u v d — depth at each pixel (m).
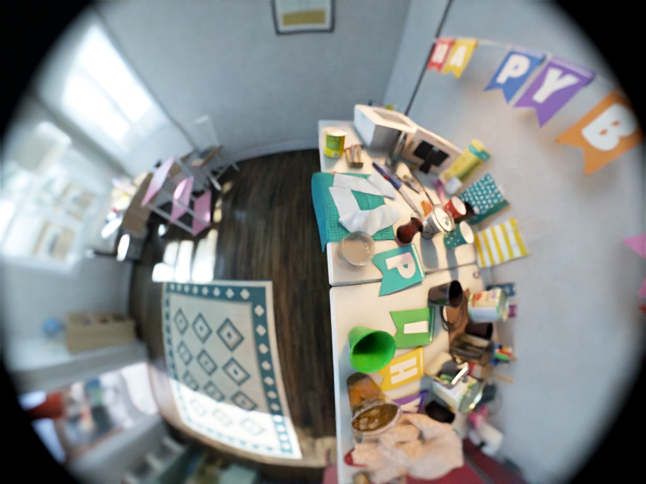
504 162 0.178
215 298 0.947
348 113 1.051
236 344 0.833
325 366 0.815
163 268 0.998
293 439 0.490
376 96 0.804
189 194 0.861
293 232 1.148
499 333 0.212
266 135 1.249
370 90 0.747
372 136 0.417
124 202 0.471
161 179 0.516
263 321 0.916
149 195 0.471
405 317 0.274
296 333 0.901
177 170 0.916
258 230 1.153
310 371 0.797
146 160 0.724
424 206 0.366
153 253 1.053
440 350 0.239
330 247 0.335
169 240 1.119
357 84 0.701
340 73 0.601
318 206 0.426
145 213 0.700
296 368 0.803
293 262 1.070
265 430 0.512
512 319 0.174
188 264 1.034
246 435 0.447
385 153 0.469
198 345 0.777
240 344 0.837
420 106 0.485
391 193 0.377
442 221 0.273
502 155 0.174
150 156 0.721
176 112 0.496
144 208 0.677
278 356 0.831
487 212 0.282
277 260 1.073
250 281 1.010
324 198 0.381
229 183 1.361
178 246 1.095
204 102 0.573
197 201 1.241
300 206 1.229
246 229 1.157
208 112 0.698
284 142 1.400
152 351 0.613
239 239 1.126
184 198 0.850
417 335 0.253
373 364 0.176
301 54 0.410
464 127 0.287
